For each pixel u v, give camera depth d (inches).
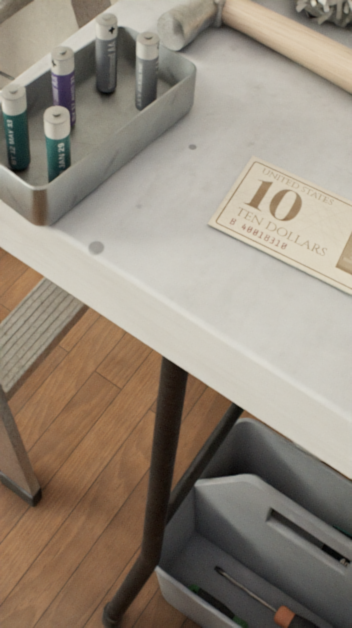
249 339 16.12
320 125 20.38
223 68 21.59
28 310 43.75
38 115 19.62
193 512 43.33
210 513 42.35
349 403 15.35
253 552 42.10
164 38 21.84
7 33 52.55
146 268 17.06
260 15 21.72
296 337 16.22
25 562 43.18
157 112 18.84
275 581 42.66
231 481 38.98
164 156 19.22
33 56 52.41
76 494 45.91
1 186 17.42
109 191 18.38
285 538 39.05
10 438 41.71
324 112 20.73
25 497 44.76
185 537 43.83
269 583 43.26
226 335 16.15
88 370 51.09
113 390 50.33
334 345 16.16
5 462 43.92
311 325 16.43
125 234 17.61
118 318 18.09
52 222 17.48
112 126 19.66
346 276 17.20
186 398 50.32
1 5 34.14
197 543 44.47
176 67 20.06
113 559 43.70
